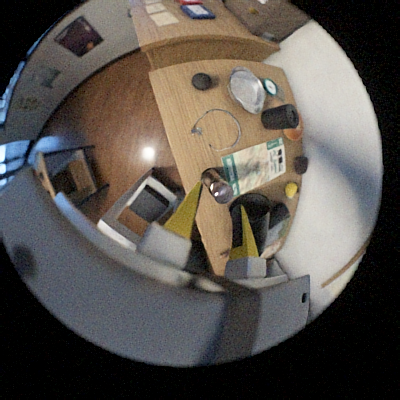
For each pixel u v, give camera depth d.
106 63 0.684
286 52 0.116
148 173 0.920
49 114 0.684
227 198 0.162
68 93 0.699
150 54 0.188
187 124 0.221
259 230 0.184
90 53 0.401
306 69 0.096
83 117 0.898
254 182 0.258
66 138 0.930
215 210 0.277
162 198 0.924
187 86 0.199
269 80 0.184
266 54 0.180
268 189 0.274
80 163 0.805
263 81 0.189
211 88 0.202
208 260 1.264
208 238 0.305
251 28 0.094
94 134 0.972
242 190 0.261
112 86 0.847
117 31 0.322
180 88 0.200
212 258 0.341
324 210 0.167
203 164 0.245
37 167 0.325
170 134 0.225
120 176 1.115
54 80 0.331
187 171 0.247
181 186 1.176
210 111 0.214
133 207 0.863
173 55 0.203
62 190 0.721
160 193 0.948
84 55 0.372
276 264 0.445
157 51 0.170
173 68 0.185
